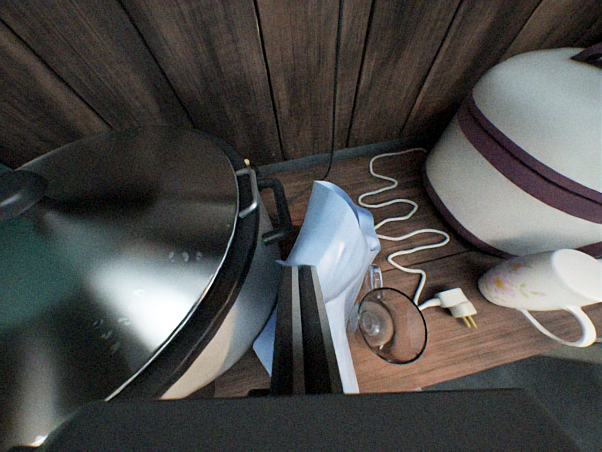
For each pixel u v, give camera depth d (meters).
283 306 0.074
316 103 0.405
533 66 0.283
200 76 0.321
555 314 0.333
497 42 0.379
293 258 0.114
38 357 0.123
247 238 0.190
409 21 0.319
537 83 0.264
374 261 0.400
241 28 0.283
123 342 0.132
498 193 0.303
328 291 0.113
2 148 0.348
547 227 0.276
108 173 0.192
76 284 0.137
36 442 0.114
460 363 0.307
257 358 0.326
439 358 0.311
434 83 0.424
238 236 0.192
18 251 0.150
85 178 0.189
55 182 0.188
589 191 0.224
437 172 0.416
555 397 0.771
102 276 0.141
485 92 0.305
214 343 0.169
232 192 0.204
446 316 0.341
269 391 0.054
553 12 0.355
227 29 0.280
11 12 0.228
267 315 0.308
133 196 0.176
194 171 0.207
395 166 0.535
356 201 0.482
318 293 0.081
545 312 0.335
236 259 0.179
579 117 0.226
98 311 0.134
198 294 0.152
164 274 0.151
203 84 0.331
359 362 0.315
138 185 0.183
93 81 0.297
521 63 0.296
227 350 0.210
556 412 0.749
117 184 0.184
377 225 0.437
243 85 0.346
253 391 0.054
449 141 0.380
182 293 0.149
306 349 0.059
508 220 0.308
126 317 0.136
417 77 0.404
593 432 0.717
